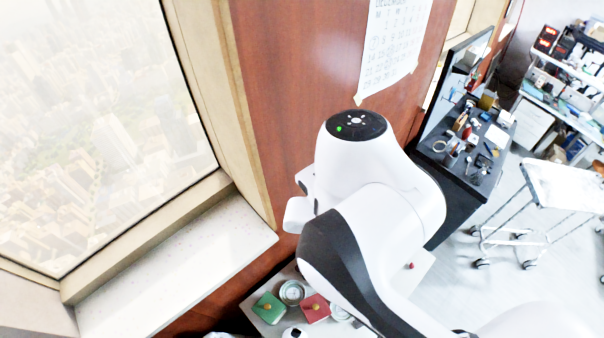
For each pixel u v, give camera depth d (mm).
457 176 1055
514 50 3082
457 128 1270
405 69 661
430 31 649
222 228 674
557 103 1797
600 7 1741
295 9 299
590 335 112
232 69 291
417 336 156
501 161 1135
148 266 585
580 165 2230
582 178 984
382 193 228
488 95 1372
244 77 315
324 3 325
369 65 517
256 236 659
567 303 1244
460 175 1075
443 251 1674
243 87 321
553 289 1342
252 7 256
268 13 276
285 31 313
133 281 552
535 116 1911
